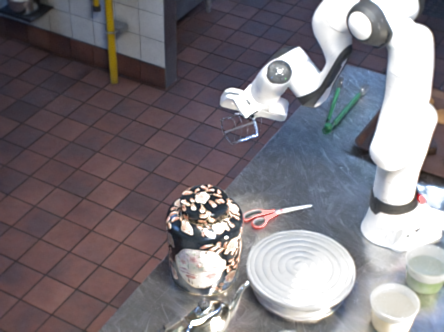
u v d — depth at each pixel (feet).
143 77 15.119
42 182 12.918
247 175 8.389
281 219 7.878
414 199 7.428
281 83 7.389
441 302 7.081
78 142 13.740
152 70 14.910
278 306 6.941
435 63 15.839
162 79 14.906
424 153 7.209
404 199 7.322
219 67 15.624
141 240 11.932
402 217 7.437
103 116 14.351
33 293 11.107
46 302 10.986
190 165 13.299
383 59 15.930
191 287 7.059
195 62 15.755
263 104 7.751
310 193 8.182
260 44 16.310
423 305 7.052
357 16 6.422
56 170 13.155
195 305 7.019
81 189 12.801
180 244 6.789
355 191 8.215
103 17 14.844
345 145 8.804
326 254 7.187
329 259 7.140
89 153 13.509
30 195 12.673
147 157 13.447
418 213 7.516
